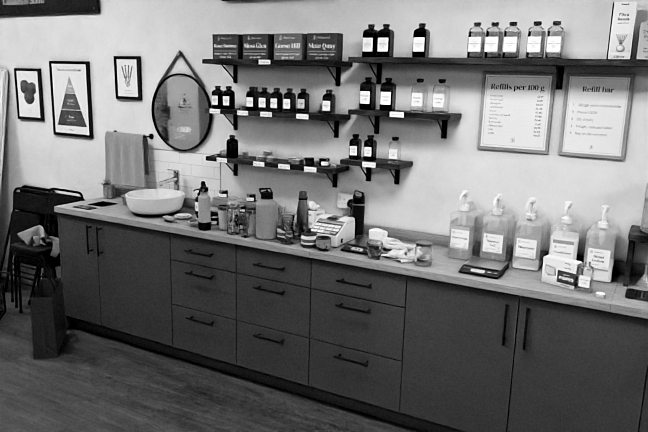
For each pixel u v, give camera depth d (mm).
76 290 4391
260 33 3894
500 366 2993
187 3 4122
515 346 2941
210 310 3820
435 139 3472
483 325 2998
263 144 4026
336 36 3497
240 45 3839
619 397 2754
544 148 3195
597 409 2809
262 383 3802
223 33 4027
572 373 2835
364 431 3314
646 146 2980
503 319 2946
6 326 4544
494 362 3004
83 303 4379
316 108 3796
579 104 3081
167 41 4257
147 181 4567
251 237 3627
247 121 4055
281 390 3723
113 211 4208
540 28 3114
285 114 3675
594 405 2812
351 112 3469
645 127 2968
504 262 3141
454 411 3150
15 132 5187
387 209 3685
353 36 3600
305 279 3446
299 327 3521
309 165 3717
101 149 4739
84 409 3456
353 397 3428
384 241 3315
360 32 3575
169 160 4431
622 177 3053
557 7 3061
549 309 2835
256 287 3568
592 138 3079
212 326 3835
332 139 3780
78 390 3660
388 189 3660
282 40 3659
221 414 3442
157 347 4196
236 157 3991
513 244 3364
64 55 4756
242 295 3679
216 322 3814
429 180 3530
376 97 3597
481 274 3004
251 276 3625
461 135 3398
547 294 2808
